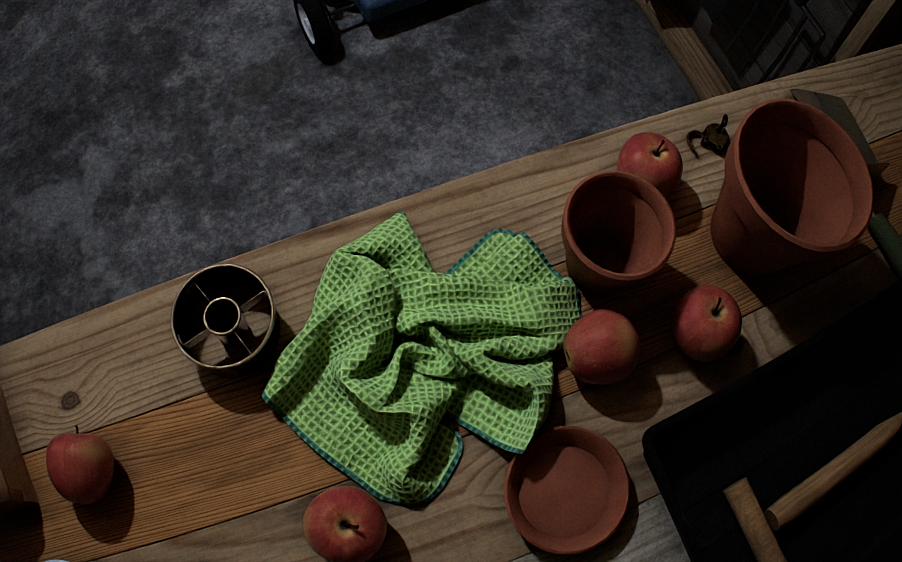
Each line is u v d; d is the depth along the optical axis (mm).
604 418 633
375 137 1721
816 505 598
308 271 679
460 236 694
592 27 1859
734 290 679
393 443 613
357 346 615
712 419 630
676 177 662
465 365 627
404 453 594
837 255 695
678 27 1825
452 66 1800
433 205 705
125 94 1766
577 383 645
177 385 637
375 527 546
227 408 631
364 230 694
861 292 680
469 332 638
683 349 627
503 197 709
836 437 622
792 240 547
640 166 658
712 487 605
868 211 558
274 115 1741
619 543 593
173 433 621
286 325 660
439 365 623
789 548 584
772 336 662
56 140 1716
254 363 626
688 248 694
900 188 728
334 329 625
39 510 587
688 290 678
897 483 602
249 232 1629
